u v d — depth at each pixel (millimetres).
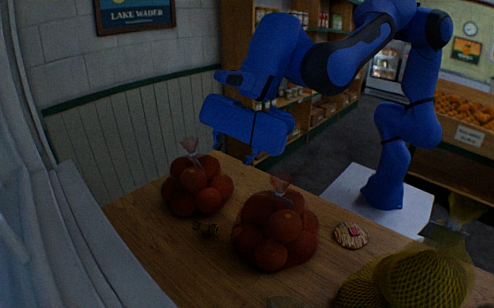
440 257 237
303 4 2016
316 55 367
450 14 3372
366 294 344
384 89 4438
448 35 441
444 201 1764
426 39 481
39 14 741
